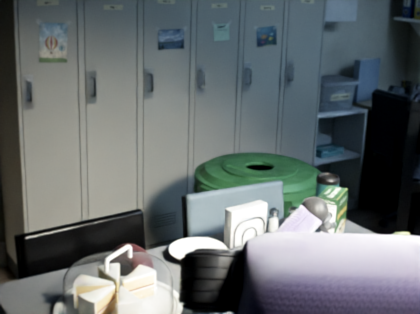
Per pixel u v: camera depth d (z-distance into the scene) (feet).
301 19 12.222
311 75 12.716
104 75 10.141
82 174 10.324
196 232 7.410
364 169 15.962
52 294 5.577
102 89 10.178
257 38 11.717
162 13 10.475
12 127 9.838
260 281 3.062
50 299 5.492
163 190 11.319
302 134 12.958
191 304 3.429
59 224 10.299
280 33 12.007
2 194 10.863
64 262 6.315
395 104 12.997
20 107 9.471
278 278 3.045
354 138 14.561
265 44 11.852
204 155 11.658
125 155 10.706
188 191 11.638
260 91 12.060
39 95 9.601
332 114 13.591
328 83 13.427
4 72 9.850
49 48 9.512
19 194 9.966
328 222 5.604
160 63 10.677
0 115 10.348
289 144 12.815
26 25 9.238
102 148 10.426
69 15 9.576
